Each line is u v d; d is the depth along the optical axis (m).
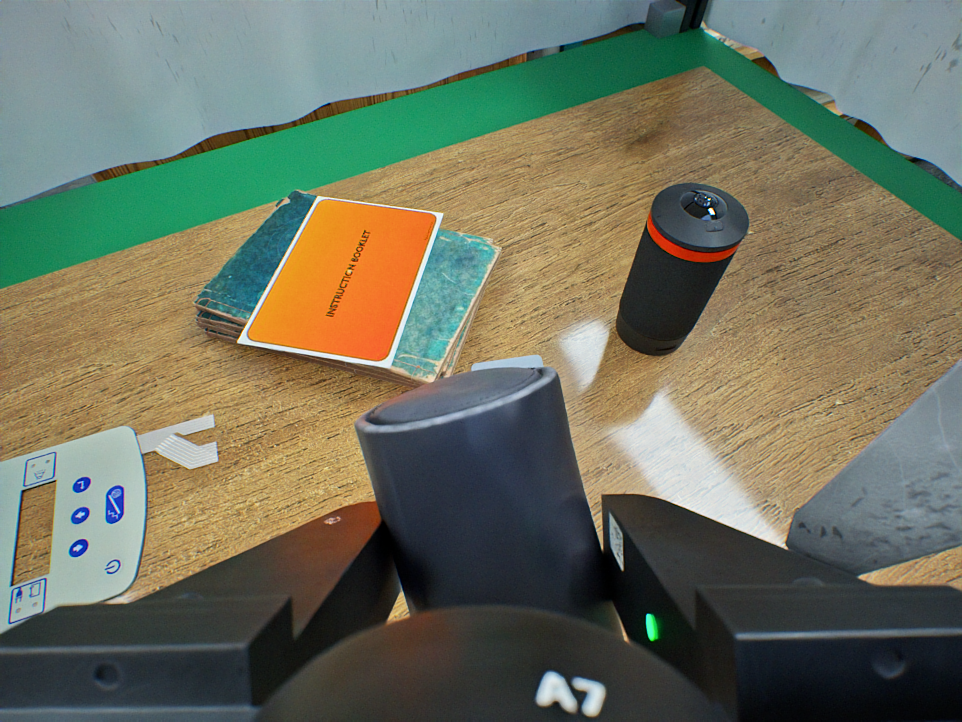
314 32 0.598
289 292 0.444
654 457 0.400
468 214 0.551
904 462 0.104
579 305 0.483
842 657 0.058
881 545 0.104
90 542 0.360
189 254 0.517
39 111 0.521
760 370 0.444
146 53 0.528
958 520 0.097
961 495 0.097
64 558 0.354
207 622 0.066
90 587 0.344
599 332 0.466
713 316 0.477
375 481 0.122
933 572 0.354
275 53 0.581
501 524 0.110
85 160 0.575
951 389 0.101
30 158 0.543
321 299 0.441
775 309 0.482
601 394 0.431
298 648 0.075
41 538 0.364
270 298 0.441
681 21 0.760
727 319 0.475
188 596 0.075
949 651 0.058
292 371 0.442
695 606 0.071
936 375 0.442
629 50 0.746
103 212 0.552
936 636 0.058
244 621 0.066
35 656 0.061
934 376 0.442
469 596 0.113
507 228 0.540
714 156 0.609
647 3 0.772
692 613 0.076
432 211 0.553
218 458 0.398
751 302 0.486
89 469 0.389
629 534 0.110
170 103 0.572
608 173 0.590
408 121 0.646
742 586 0.071
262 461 0.397
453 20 0.652
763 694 0.058
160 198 0.565
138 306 0.480
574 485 0.127
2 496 0.377
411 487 0.112
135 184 0.577
